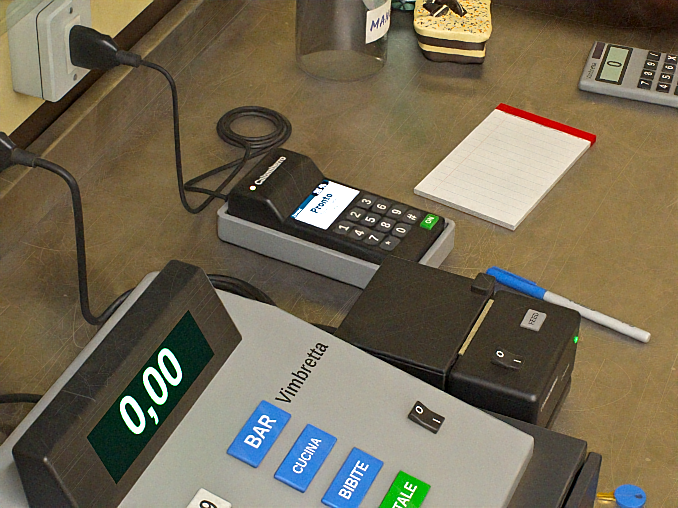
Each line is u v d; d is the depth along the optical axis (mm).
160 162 1562
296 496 1052
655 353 1370
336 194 1462
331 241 1416
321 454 1076
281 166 1464
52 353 1349
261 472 1058
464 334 1250
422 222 1433
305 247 1423
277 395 1108
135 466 1032
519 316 1268
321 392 1120
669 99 1656
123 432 1028
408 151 1588
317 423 1099
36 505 999
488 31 1691
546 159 1574
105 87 1549
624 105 1663
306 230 1424
